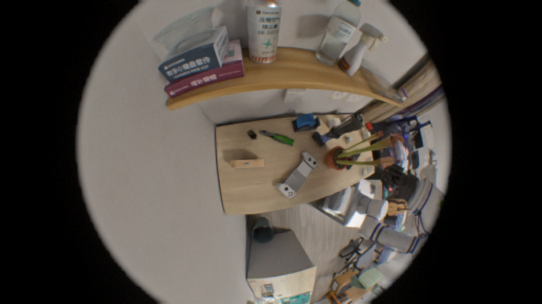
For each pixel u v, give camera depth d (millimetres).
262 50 171
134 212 72
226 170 577
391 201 970
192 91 185
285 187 533
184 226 206
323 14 108
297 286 348
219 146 605
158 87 176
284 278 391
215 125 664
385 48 109
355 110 696
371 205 521
